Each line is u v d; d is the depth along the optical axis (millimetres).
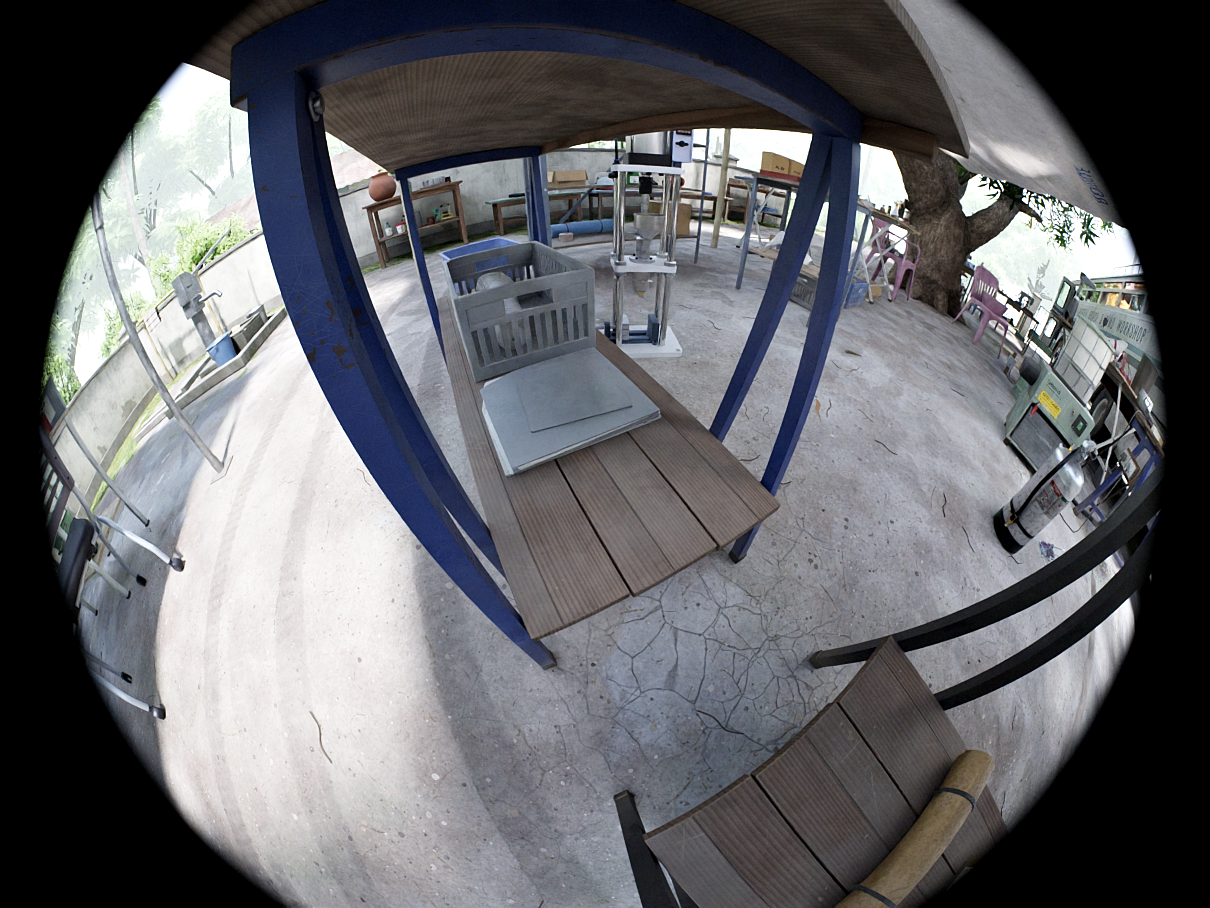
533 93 250
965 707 258
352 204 2454
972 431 920
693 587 598
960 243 1855
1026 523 421
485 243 1658
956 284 2231
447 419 956
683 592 591
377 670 444
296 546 609
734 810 174
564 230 1862
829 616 520
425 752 348
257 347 1650
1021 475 698
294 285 88
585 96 281
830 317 291
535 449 504
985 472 743
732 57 98
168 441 906
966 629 176
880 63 54
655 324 1171
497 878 180
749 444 874
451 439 894
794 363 1200
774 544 654
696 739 390
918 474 767
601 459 520
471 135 453
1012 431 808
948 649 382
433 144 450
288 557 582
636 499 466
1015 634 305
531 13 58
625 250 2459
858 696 239
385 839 187
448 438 897
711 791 316
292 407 1046
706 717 417
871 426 931
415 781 301
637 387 616
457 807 281
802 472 797
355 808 217
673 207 838
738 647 504
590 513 450
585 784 339
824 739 213
